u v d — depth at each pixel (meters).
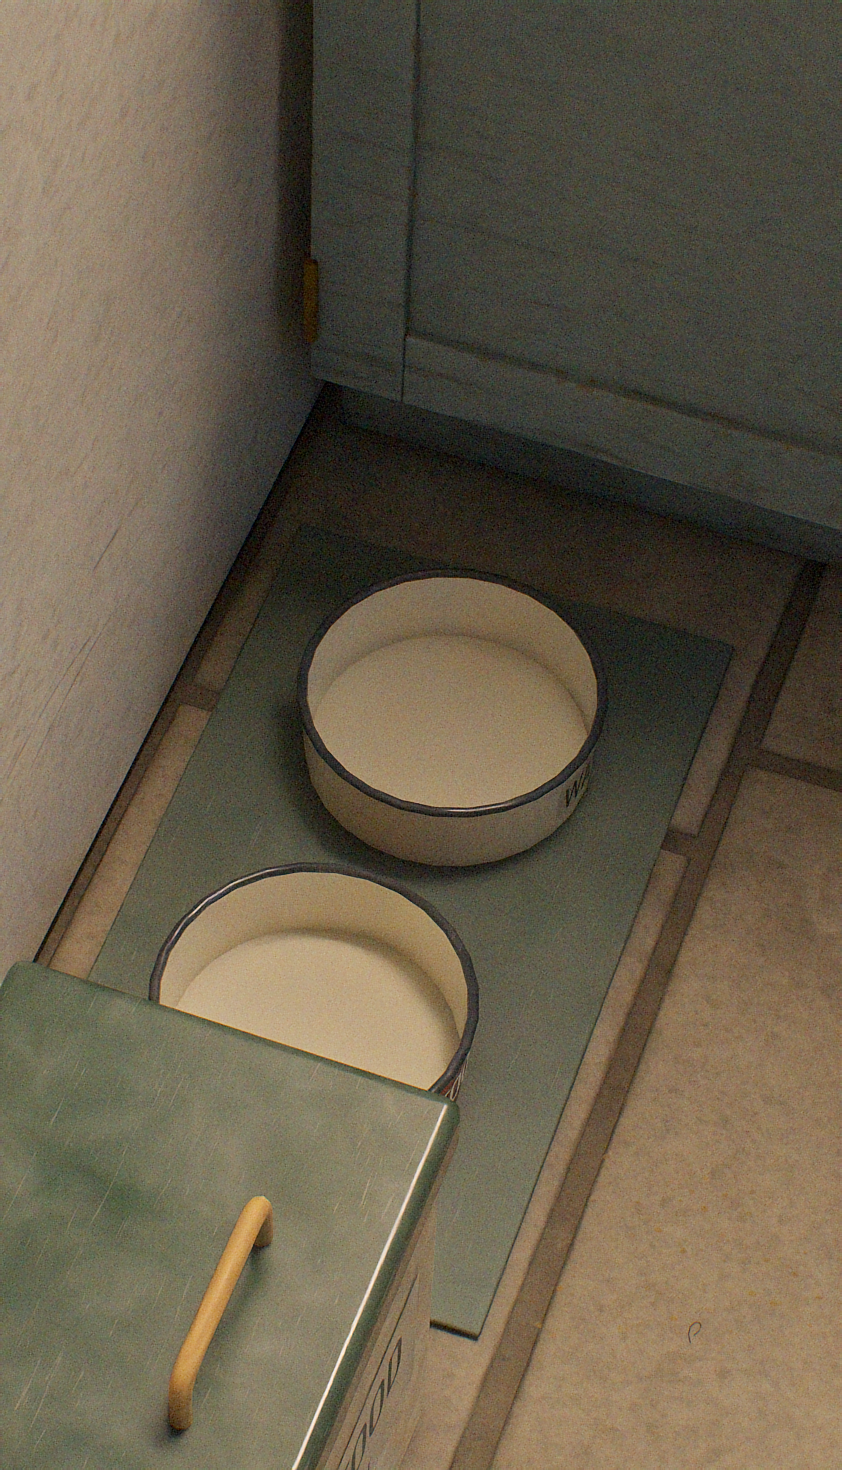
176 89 1.750
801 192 1.843
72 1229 1.550
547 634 2.056
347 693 2.063
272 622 2.097
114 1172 1.567
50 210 1.625
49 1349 1.517
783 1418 1.819
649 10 1.784
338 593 2.111
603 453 2.038
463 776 2.031
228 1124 1.583
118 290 1.758
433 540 2.143
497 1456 1.805
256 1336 1.524
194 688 2.082
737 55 1.787
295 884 1.939
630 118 1.845
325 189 1.951
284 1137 1.580
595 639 2.097
